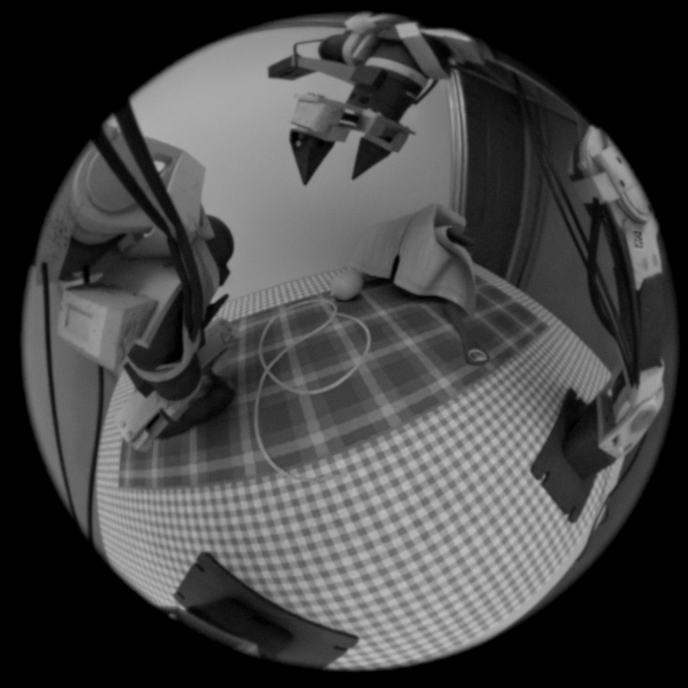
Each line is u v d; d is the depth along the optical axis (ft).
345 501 0.498
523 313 1.114
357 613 0.183
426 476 0.532
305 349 0.999
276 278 1.531
